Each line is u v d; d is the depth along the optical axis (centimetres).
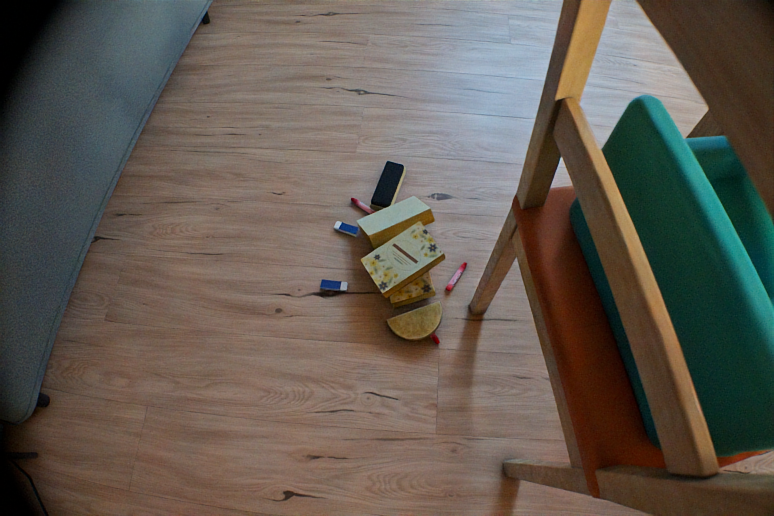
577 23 29.7
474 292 100.6
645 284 29.0
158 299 97.5
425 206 101.1
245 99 126.4
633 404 44.2
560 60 33.8
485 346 95.0
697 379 32.7
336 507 80.1
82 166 88.4
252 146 118.2
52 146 78.2
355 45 138.4
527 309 99.1
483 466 84.2
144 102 108.8
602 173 33.1
